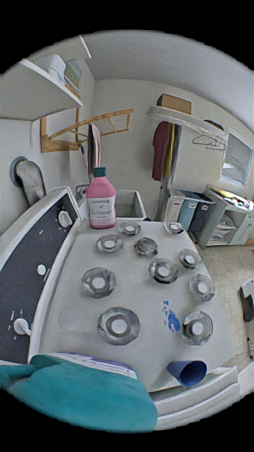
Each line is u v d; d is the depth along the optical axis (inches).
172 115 32.82
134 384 2.03
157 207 69.52
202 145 45.24
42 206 12.12
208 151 46.96
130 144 47.80
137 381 2.49
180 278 13.57
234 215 59.41
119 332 7.66
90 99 27.59
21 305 5.74
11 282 5.65
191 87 19.17
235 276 48.36
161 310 10.28
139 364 5.55
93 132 18.36
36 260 9.46
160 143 37.42
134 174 58.29
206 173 56.02
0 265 5.03
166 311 10.12
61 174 26.91
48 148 17.14
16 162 10.33
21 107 3.81
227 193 53.71
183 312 9.87
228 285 44.44
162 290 12.27
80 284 12.17
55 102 6.58
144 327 8.79
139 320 9.41
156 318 9.56
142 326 8.88
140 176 59.07
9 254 6.24
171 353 6.26
